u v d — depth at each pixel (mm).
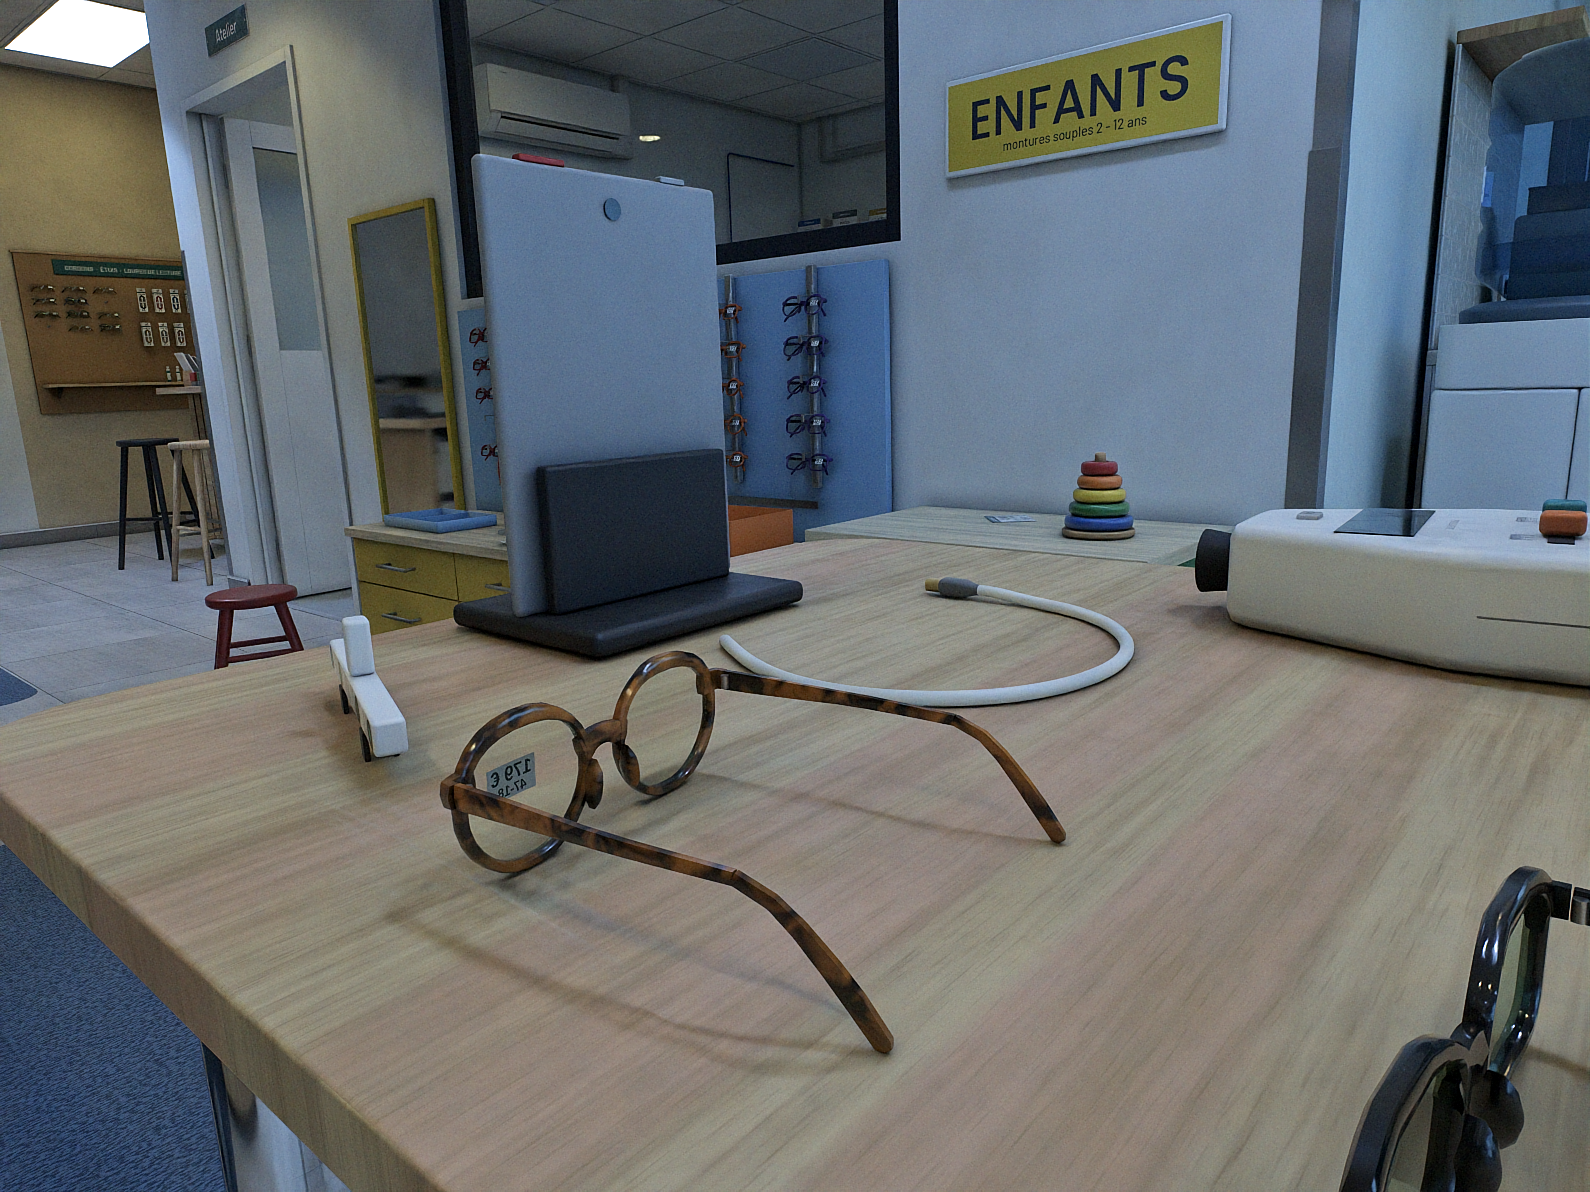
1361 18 1539
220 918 288
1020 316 1919
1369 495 1932
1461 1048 160
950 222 1979
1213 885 287
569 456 586
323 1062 224
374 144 3240
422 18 2958
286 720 461
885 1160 191
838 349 2167
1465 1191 166
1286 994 237
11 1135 1273
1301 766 370
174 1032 1469
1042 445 1937
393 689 503
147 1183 1188
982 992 241
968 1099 206
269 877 311
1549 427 1706
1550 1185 180
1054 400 1905
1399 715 419
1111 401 1835
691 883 299
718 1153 194
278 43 3515
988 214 1924
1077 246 1825
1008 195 1892
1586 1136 191
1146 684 471
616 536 602
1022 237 1889
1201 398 1733
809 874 302
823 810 346
